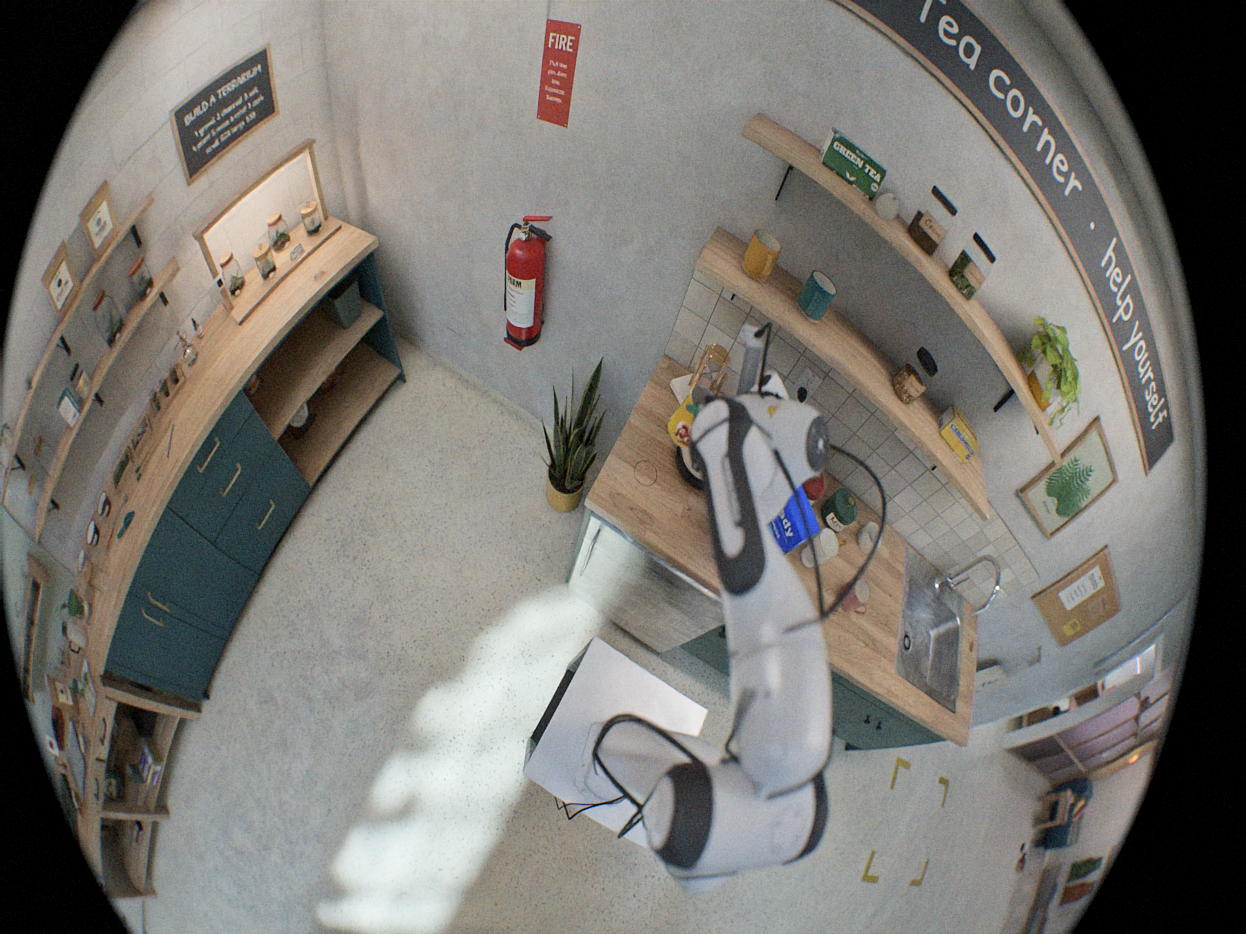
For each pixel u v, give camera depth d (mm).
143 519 683
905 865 1342
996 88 248
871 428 1085
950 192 517
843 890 1306
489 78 910
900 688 996
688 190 940
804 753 264
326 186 1455
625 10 633
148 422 789
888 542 1243
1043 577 830
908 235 587
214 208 869
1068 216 257
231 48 461
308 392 1485
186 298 919
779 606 351
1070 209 241
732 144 787
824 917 1227
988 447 815
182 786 813
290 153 1010
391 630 1629
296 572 1608
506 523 1970
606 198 1080
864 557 1191
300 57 830
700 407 698
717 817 280
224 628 1232
